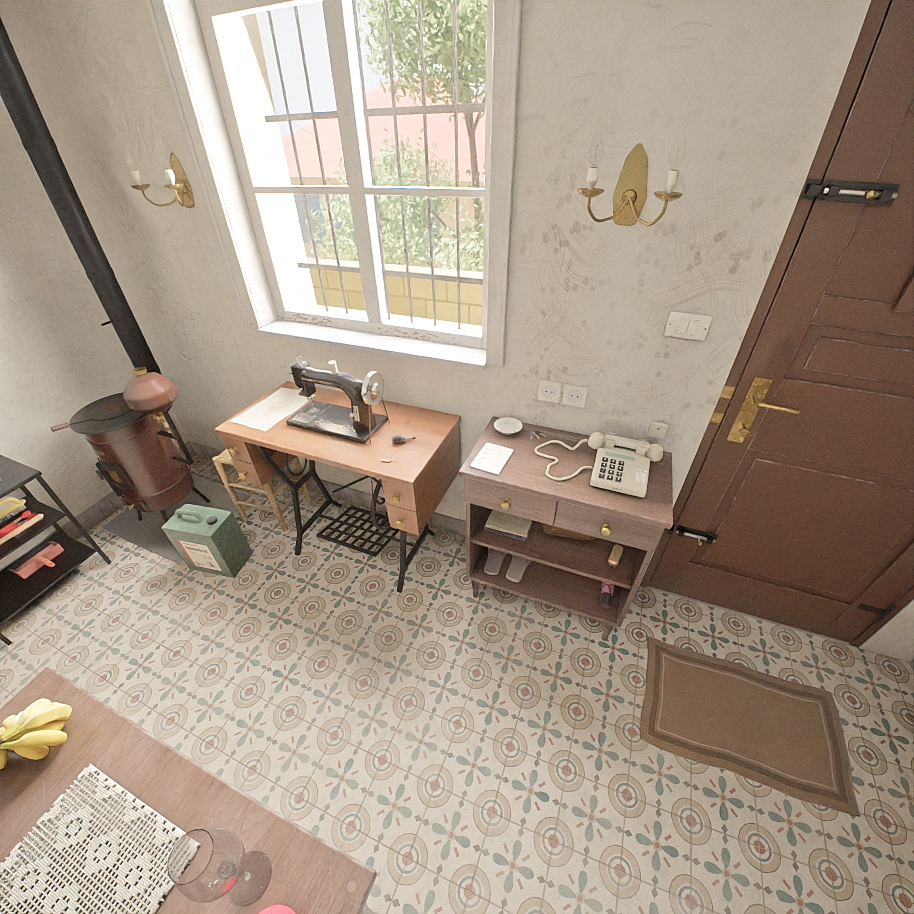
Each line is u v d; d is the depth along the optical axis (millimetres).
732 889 1129
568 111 1043
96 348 2111
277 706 1550
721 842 1215
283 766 1394
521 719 1510
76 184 1800
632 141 1031
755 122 924
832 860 1165
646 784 1342
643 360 1344
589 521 1334
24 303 1793
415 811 1296
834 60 819
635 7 886
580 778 1361
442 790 1341
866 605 1556
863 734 1430
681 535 1662
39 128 1426
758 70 873
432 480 1600
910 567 1403
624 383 1413
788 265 1062
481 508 1721
